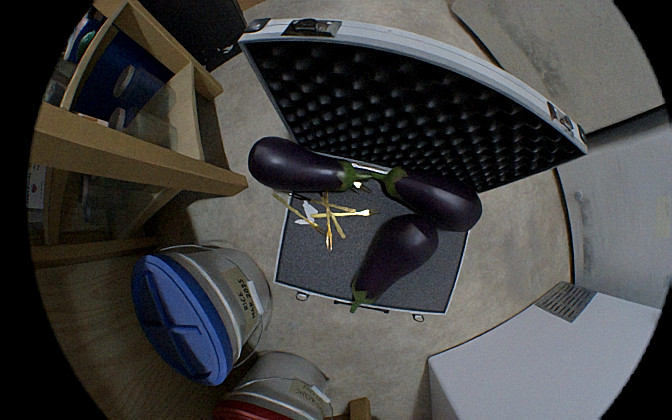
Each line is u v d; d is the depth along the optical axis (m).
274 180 0.361
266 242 0.517
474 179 0.375
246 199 0.523
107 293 0.230
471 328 0.503
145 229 0.517
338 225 0.428
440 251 0.449
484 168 0.312
